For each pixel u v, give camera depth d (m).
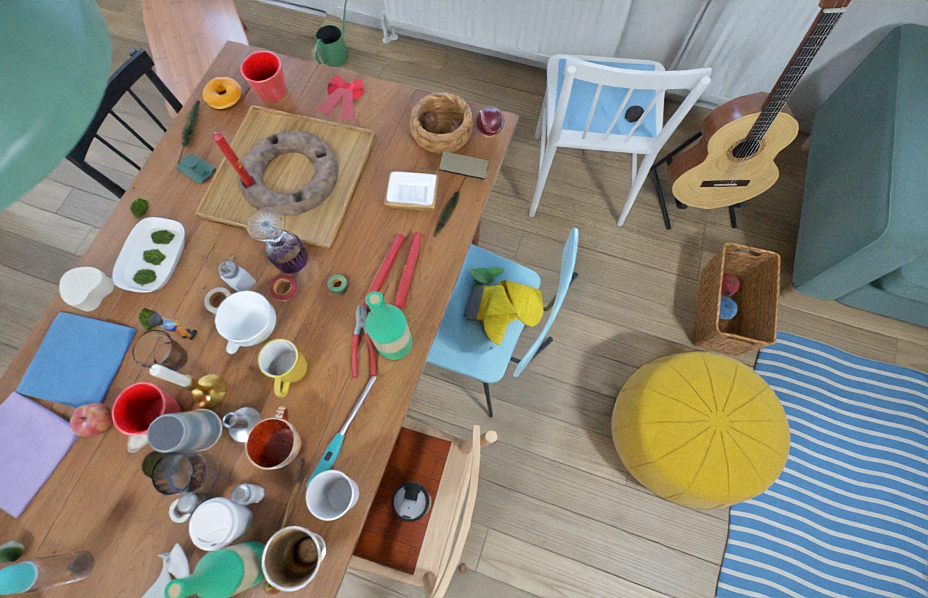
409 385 1.141
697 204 1.998
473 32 2.240
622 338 1.926
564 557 1.665
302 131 1.394
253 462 1.011
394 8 2.266
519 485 1.748
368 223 1.293
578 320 1.957
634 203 2.135
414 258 1.233
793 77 1.504
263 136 1.391
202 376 1.161
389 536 1.293
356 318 1.188
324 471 0.967
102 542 1.041
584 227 2.101
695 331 1.913
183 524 1.049
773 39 1.827
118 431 1.121
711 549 1.662
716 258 1.873
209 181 1.352
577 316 1.963
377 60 2.456
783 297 1.968
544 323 1.956
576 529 1.694
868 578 1.614
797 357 1.873
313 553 1.016
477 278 1.503
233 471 1.084
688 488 1.438
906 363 1.863
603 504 1.720
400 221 1.293
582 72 1.400
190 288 1.241
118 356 1.177
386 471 1.349
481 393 1.867
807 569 1.629
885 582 1.608
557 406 1.842
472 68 2.422
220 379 1.154
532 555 1.670
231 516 0.935
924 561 1.624
